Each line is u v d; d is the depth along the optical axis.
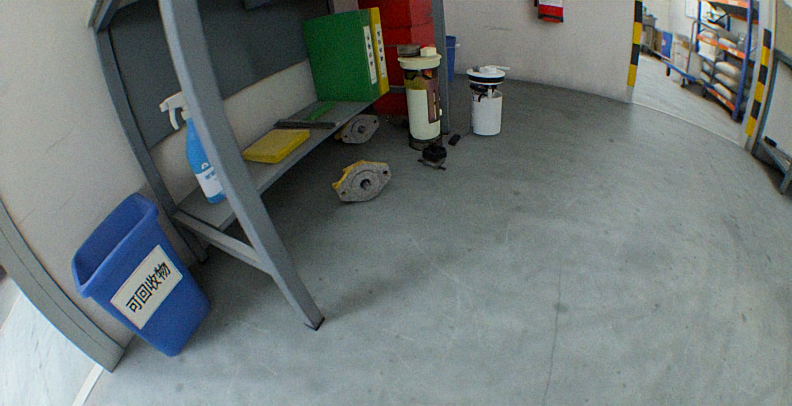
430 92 0.891
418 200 0.821
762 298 0.322
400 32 1.021
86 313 0.372
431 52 0.826
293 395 0.440
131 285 0.371
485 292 0.577
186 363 0.474
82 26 0.227
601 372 0.397
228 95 0.680
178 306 0.488
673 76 2.328
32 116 0.183
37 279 0.230
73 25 0.201
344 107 0.936
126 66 0.372
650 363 0.373
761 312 0.298
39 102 0.192
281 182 0.974
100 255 0.399
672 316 0.428
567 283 0.560
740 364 0.251
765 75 0.532
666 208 0.677
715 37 1.379
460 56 1.701
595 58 1.312
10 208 0.158
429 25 1.148
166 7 0.170
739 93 1.165
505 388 0.421
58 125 0.262
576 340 0.460
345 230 0.759
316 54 0.893
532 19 1.345
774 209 0.524
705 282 0.454
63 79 0.238
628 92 1.323
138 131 0.452
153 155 0.542
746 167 0.794
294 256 0.705
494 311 0.541
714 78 1.663
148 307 0.411
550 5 1.126
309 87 1.030
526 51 1.497
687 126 1.148
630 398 0.338
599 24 1.162
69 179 0.322
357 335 0.533
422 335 0.522
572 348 0.450
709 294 0.425
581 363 0.422
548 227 0.691
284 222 0.809
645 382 0.349
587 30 1.226
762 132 0.740
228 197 0.339
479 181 0.861
